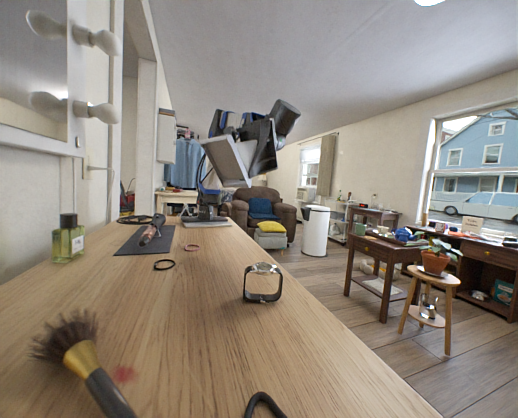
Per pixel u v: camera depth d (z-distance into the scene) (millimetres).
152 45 1582
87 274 357
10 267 393
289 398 175
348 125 3742
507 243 1548
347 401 176
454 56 1740
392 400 180
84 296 294
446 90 2297
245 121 541
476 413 857
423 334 1322
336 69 2062
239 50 1885
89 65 656
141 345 217
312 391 183
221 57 2013
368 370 209
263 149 379
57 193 525
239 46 1829
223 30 1650
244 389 180
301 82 2372
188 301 302
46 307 265
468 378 1022
